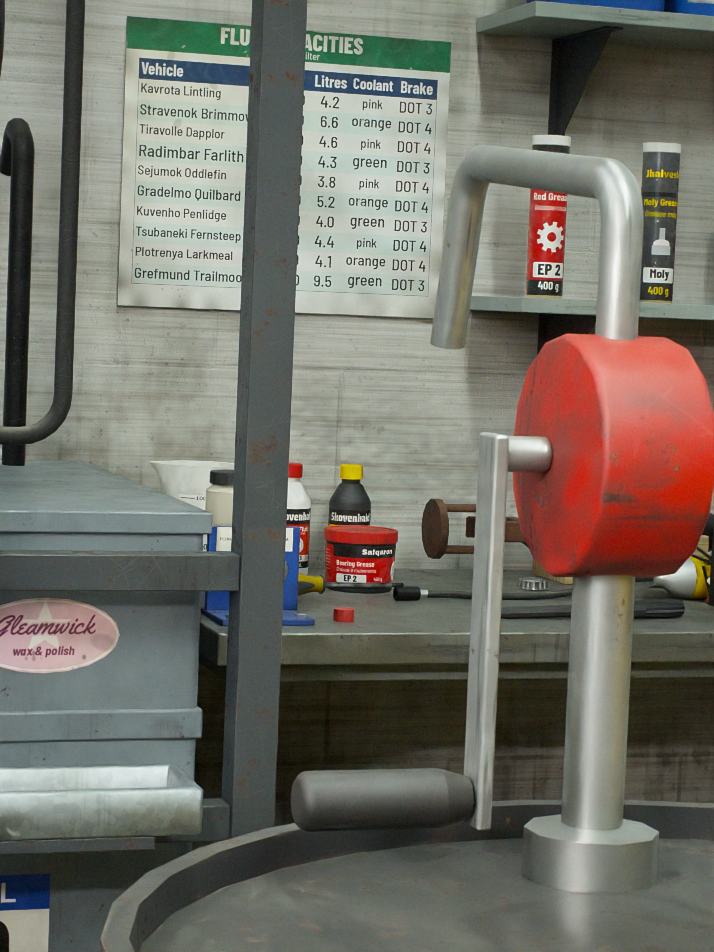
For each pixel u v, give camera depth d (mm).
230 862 1141
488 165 1315
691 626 3003
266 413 2523
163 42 3339
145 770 2506
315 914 1093
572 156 1215
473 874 1183
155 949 1023
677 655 2951
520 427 1203
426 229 3486
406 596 3135
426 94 3468
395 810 1138
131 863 2607
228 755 2568
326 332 3460
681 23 3334
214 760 3463
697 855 1246
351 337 3473
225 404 3421
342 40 3421
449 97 3488
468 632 2862
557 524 1151
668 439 1117
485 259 3528
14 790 2463
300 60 2501
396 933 1066
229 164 3385
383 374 3493
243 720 2544
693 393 1130
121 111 3337
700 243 3636
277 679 2553
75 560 2477
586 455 1121
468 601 3162
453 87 3489
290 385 2528
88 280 3343
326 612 2988
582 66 3447
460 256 1377
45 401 3339
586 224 3574
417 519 3530
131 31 3324
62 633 2560
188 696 2611
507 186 3529
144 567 2501
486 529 1150
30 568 2462
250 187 2521
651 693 3677
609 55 3562
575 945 1059
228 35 3368
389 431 3504
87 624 2568
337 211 3441
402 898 1129
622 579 1165
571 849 1156
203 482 3221
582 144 3561
